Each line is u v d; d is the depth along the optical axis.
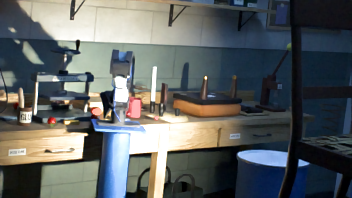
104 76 4.073
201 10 4.469
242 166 3.776
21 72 3.722
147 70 4.271
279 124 4.304
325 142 2.394
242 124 4.056
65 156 3.331
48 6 3.757
